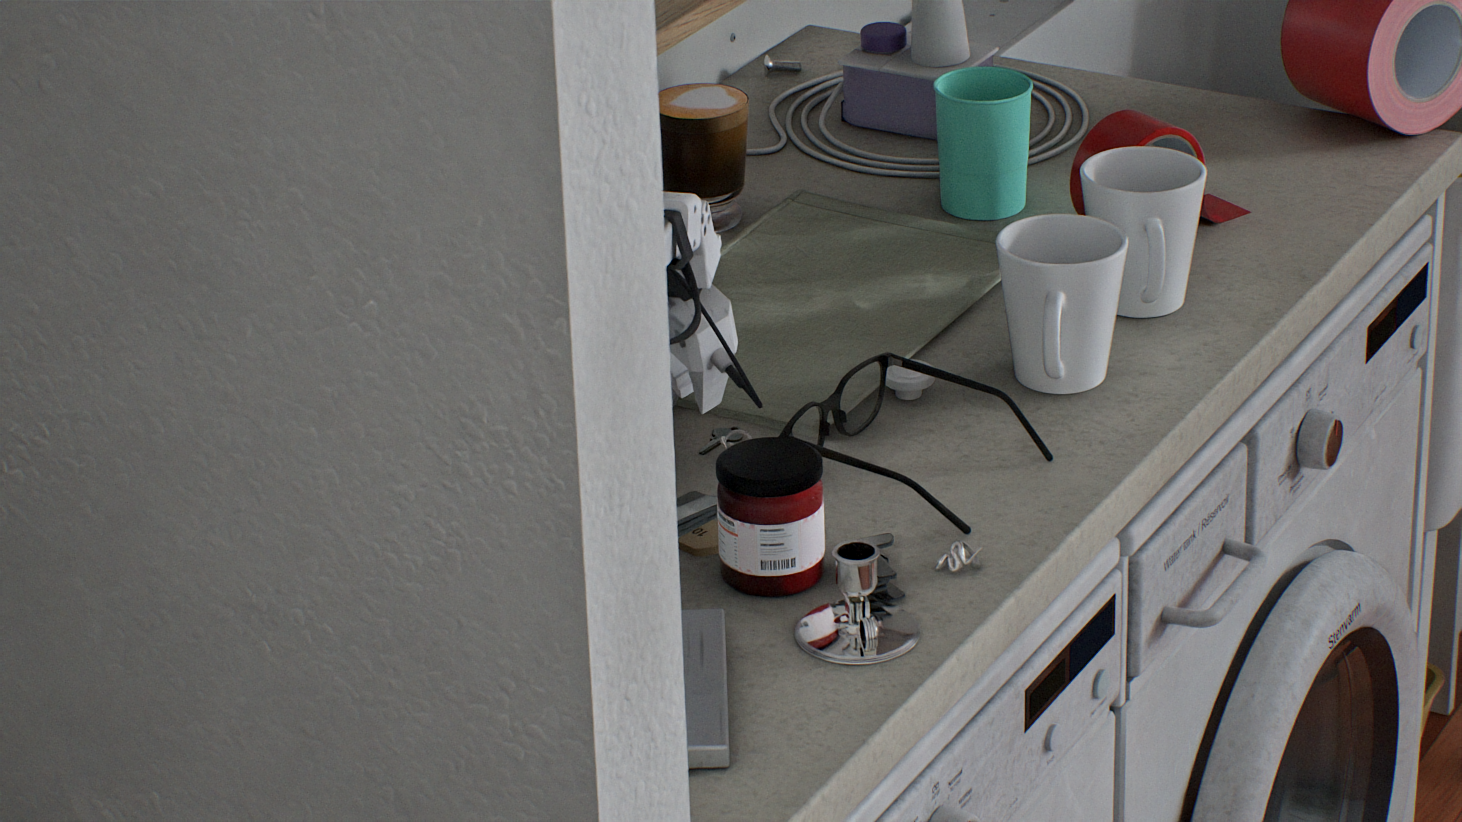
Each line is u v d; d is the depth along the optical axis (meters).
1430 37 2.736
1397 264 2.663
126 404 1.631
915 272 2.489
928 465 2.226
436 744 1.617
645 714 1.602
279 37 1.489
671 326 2.064
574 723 1.565
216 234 1.556
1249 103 2.788
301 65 1.490
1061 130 2.747
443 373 1.520
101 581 1.691
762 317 2.427
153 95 1.541
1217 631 2.460
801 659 2.008
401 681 1.611
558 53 1.419
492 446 1.522
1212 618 2.332
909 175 2.665
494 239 1.473
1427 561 2.958
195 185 1.551
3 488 1.701
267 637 1.646
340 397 1.558
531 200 1.454
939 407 2.302
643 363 1.534
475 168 1.463
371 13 1.458
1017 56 3.082
